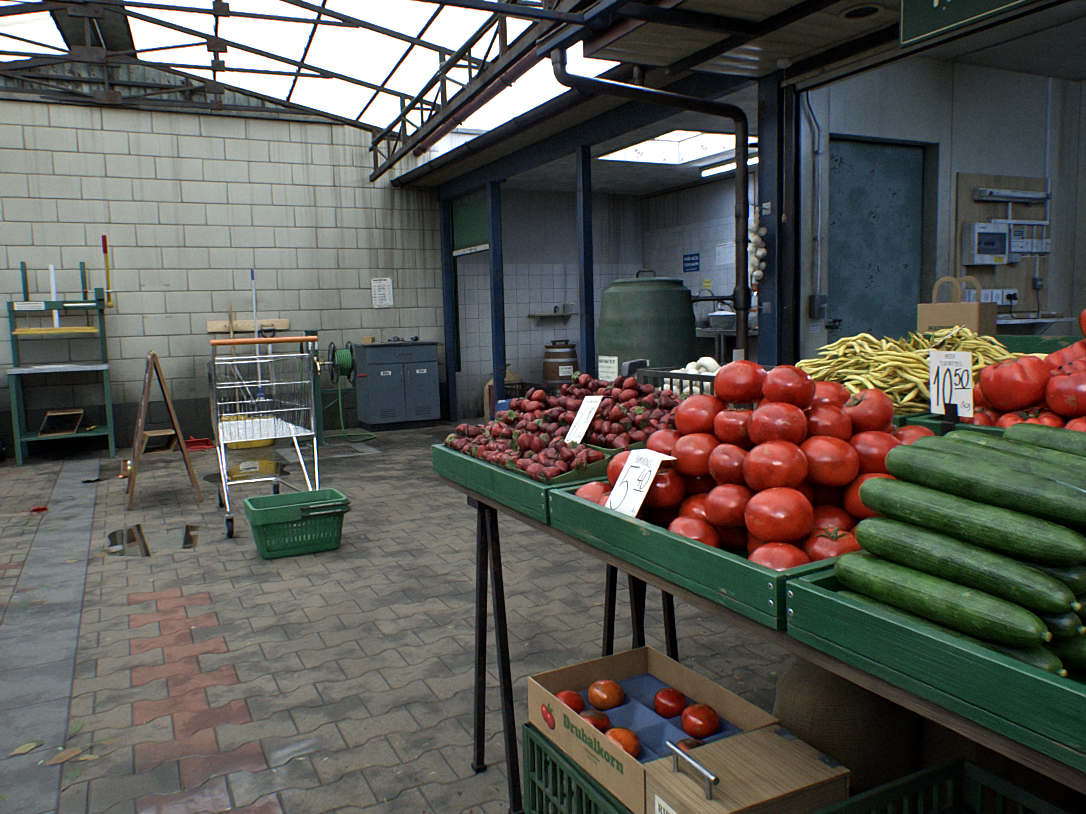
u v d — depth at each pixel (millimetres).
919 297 5033
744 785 1273
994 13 2592
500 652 1850
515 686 2506
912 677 799
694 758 1354
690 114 5830
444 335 8882
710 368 1988
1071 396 1179
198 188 7701
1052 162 5316
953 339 1669
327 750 2167
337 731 2263
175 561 3929
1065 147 5361
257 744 2205
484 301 9052
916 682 793
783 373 1218
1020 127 5151
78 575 3750
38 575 3770
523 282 9238
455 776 2026
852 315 4801
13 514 5015
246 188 7885
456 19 5354
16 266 7122
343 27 5826
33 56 5966
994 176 5056
